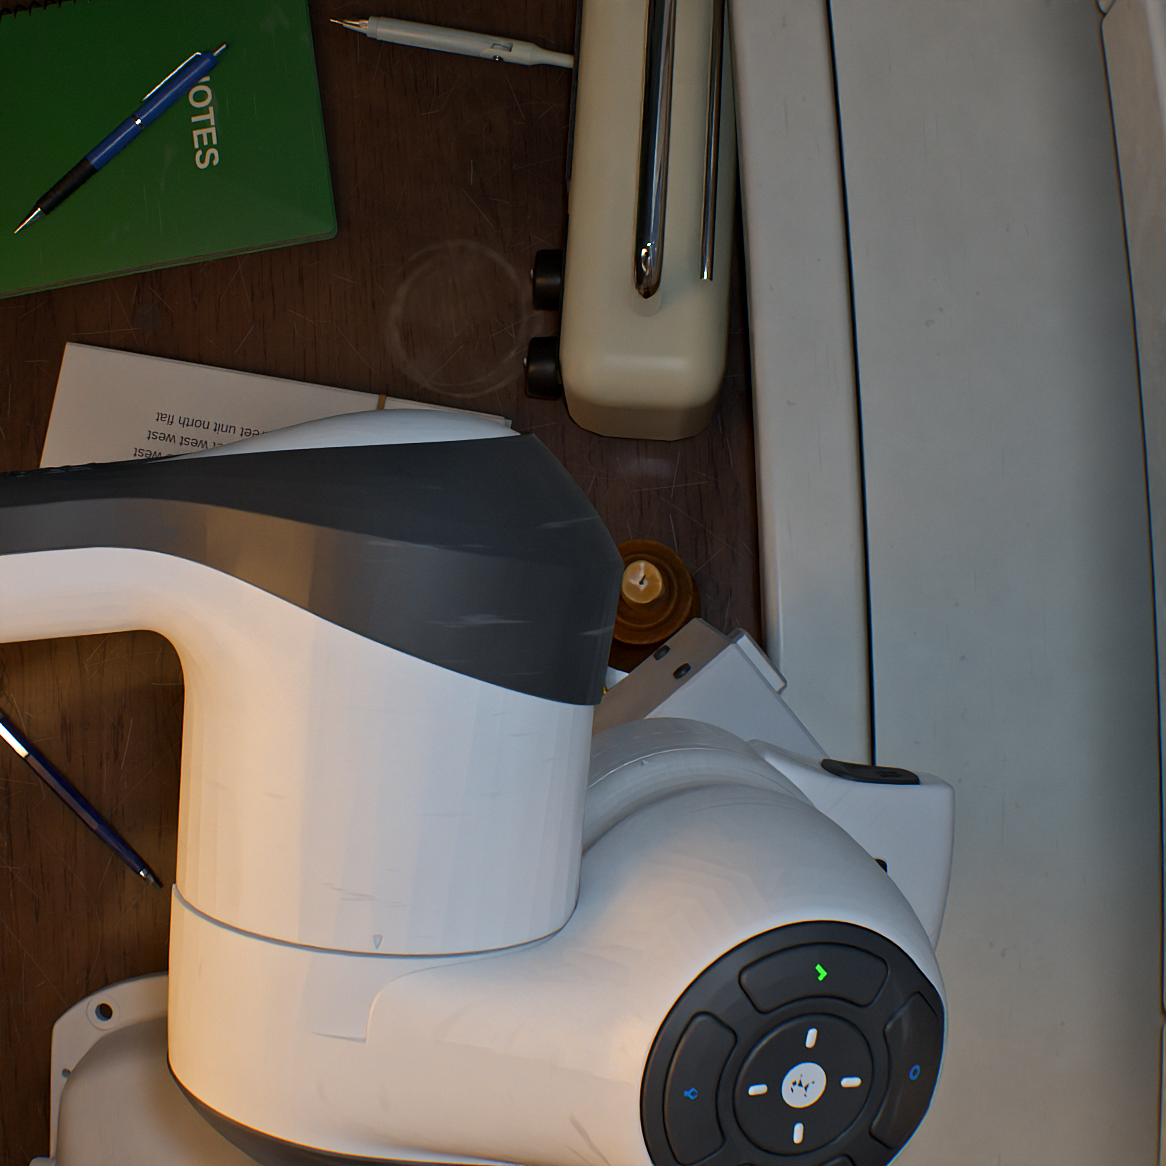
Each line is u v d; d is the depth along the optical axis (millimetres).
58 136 866
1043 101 663
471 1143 358
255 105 856
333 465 368
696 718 535
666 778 447
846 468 652
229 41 862
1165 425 568
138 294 861
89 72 869
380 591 356
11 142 868
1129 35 581
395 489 363
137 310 860
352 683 359
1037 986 615
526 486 375
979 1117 611
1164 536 572
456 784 362
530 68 855
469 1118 354
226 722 374
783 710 536
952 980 620
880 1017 339
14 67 874
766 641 651
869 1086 339
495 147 851
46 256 857
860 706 639
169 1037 398
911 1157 611
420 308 844
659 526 816
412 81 861
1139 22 567
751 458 816
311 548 359
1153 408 581
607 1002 342
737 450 817
